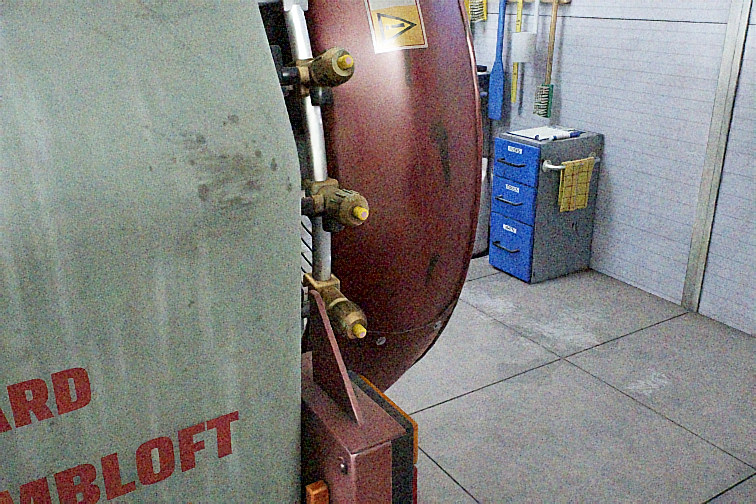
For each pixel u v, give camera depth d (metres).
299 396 0.569
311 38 0.697
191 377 0.477
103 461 0.463
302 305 0.643
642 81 2.347
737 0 2.012
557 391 1.893
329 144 0.710
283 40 0.967
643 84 2.346
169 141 0.425
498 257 2.661
